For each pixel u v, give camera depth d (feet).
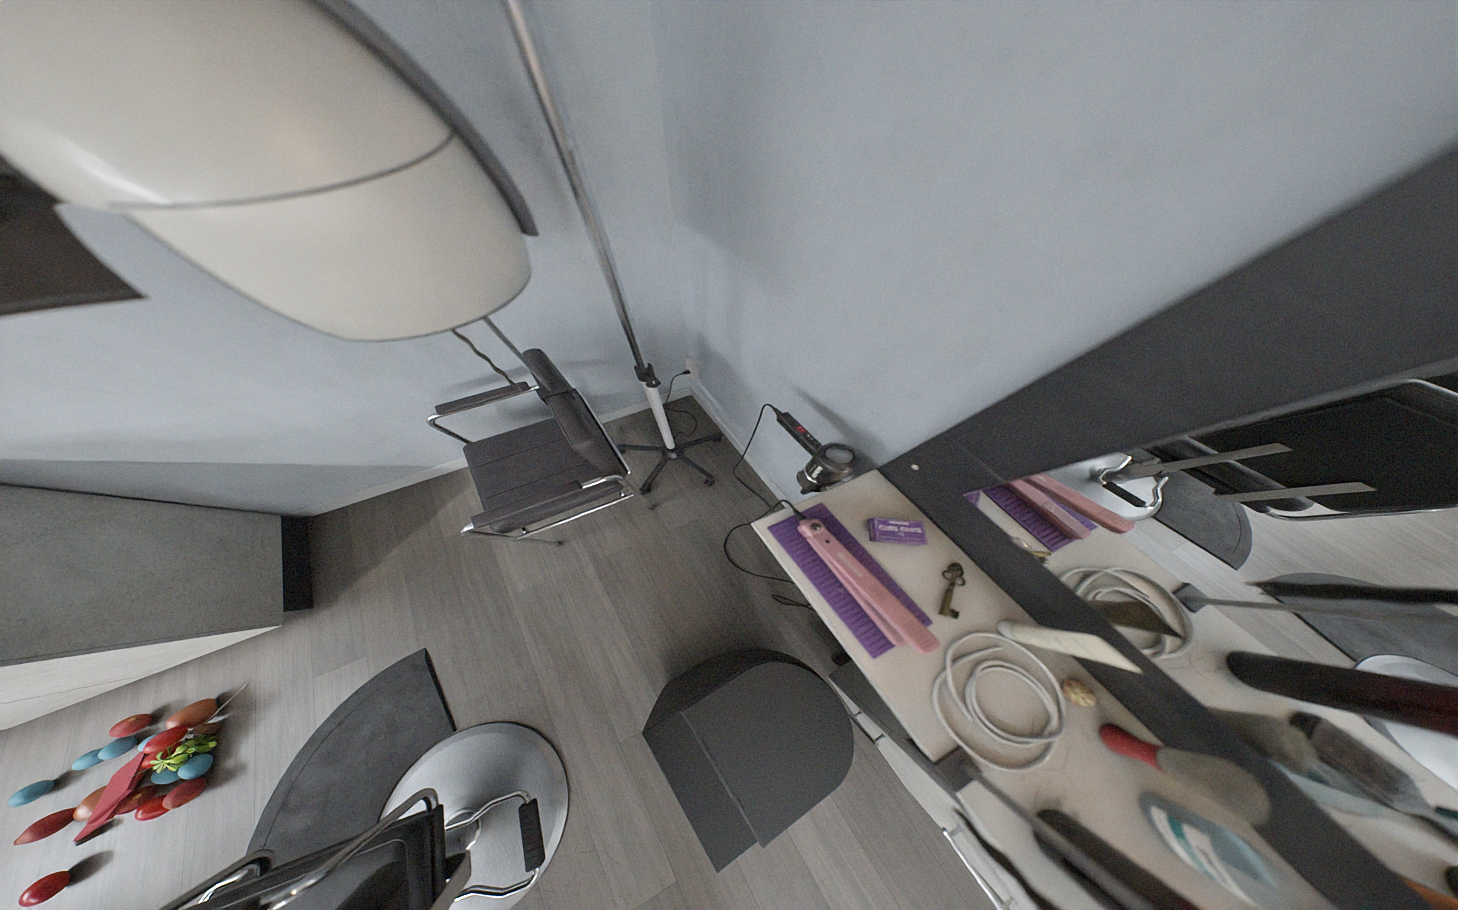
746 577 4.496
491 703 3.746
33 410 2.392
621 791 3.398
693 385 5.761
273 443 3.462
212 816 3.252
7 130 0.739
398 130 0.966
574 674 3.900
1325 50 0.597
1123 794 1.505
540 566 4.518
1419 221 0.573
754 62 1.526
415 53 1.698
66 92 0.693
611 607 4.275
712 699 2.710
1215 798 1.223
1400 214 0.582
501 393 3.457
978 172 1.084
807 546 2.044
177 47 0.707
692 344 4.559
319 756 3.470
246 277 1.016
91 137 0.739
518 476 3.669
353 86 0.882
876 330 1.787
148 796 3.237
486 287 1.360
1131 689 1.589
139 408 2.658
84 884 3.017
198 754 3.480
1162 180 0.808
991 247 1.165
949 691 1.691
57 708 3.360
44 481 2.871
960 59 0.979
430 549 4.606
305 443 3.627
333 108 0.860
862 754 3.582
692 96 1.973
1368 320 0.655
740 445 5.253
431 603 4.258
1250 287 0.742
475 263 1.263
